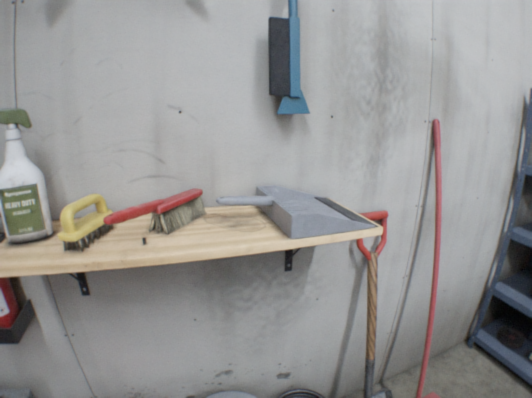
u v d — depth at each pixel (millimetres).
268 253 853
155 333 806
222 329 879
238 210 728
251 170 765
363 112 826
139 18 567
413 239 1052
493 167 1129
